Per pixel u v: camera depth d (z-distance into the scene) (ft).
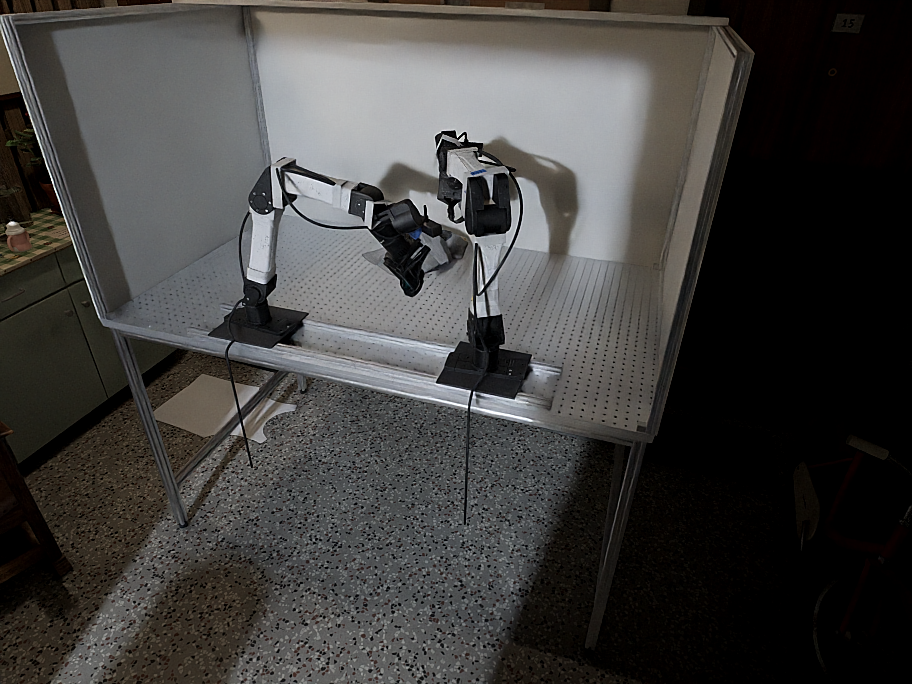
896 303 7.424
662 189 6.357
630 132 6.168
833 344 8.138
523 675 5.771
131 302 5.899
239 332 5.295
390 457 8.306
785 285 7.966
